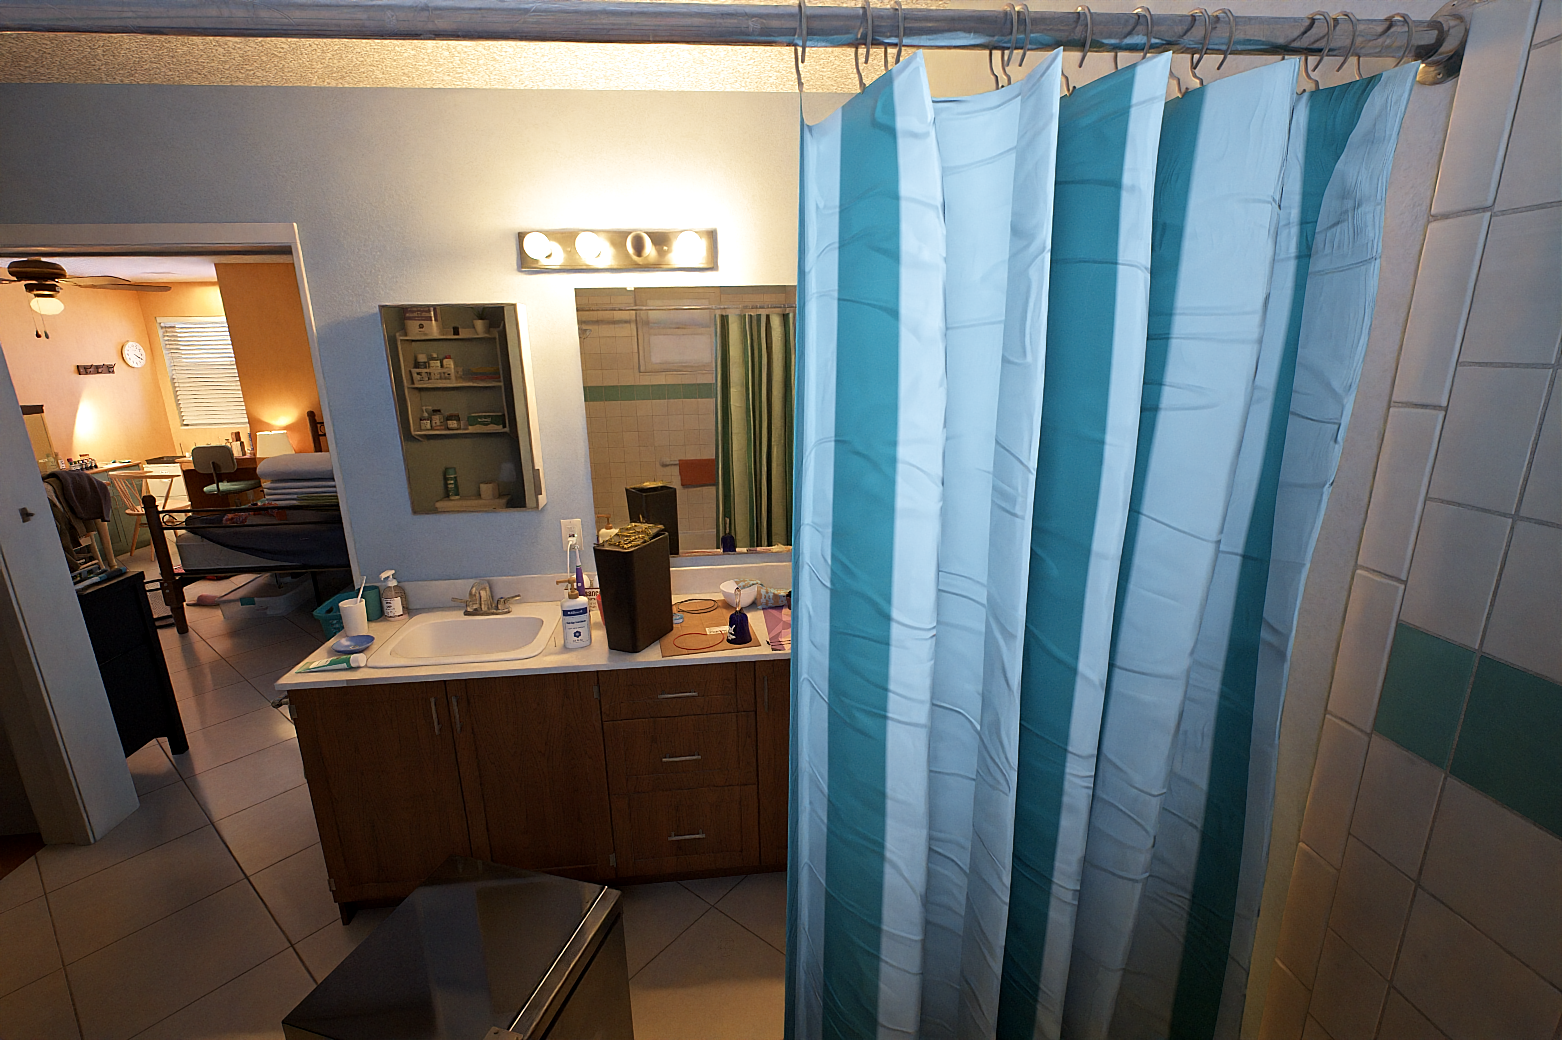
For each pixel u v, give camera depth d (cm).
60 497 495.9
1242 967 67.4
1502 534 52.8
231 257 545.1
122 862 245.6
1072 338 56.1
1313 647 70.8
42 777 248.4
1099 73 103.3
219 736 326.0
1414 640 59.8
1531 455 50.8
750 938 208.5
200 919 219.9
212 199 207.3
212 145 203.8
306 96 202.9
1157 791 63.6
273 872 239.3
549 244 216.2
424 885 165.5
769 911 218.3
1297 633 72.7
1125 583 63.8
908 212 49.8
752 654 202.0
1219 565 66.1
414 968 143.2
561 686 200.8
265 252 223.2
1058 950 67.3
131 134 201.1
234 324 590.5
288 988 195.3
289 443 606.8
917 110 46.6
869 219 53.3
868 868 65.6
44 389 604.3
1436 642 58.0
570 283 223.1
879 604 58.8
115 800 264.9
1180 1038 76.5
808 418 65.0
